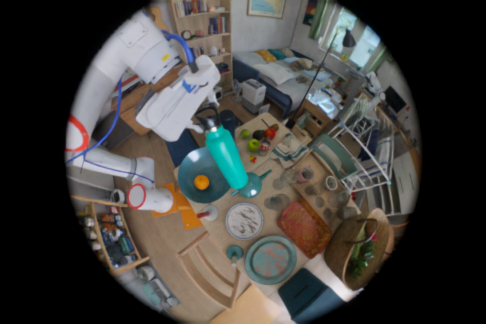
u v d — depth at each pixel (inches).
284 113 64.38
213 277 33.89
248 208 21.23
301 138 59.84
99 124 66.60
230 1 29.69
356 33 38.95
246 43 65.60
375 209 13.96
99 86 3.09
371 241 11.15
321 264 16.43
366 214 14.66
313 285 10.69
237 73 68.64
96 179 34.08
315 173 25.40
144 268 28.48
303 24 62.23
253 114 71.65
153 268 31.72
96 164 9.24
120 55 3.28
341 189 23.58
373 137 24.39
